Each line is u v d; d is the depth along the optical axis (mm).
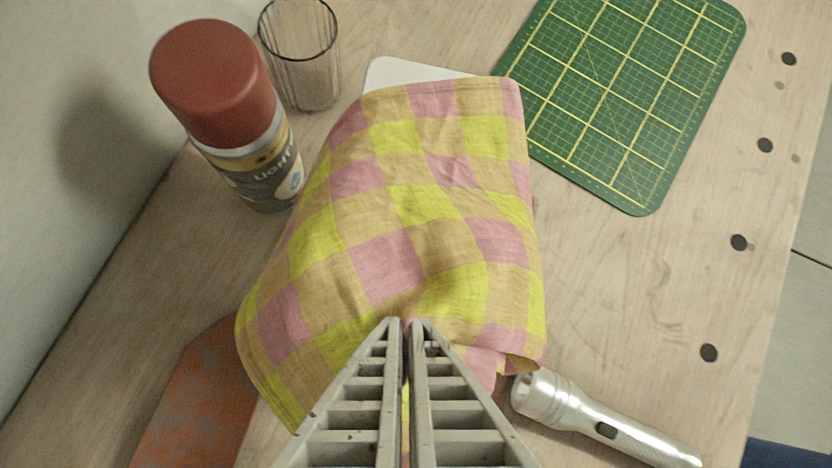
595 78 510
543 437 419
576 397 389
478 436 88
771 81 530
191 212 444
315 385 161
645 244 471
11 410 397
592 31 524
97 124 347
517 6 528
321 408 97
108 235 416
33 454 385
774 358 1379
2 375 368
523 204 217
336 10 509
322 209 182
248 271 435
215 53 266
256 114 285
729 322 458
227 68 264
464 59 507
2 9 249
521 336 168
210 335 409
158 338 414
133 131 388
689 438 428
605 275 460
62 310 402
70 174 344
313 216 181
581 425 391
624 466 418
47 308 383
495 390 424
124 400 400
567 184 480
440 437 88
